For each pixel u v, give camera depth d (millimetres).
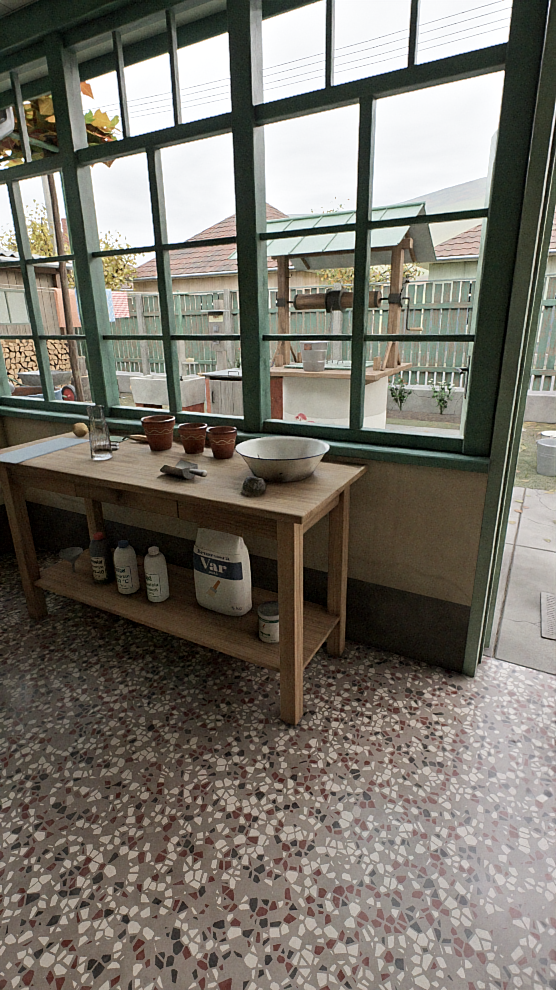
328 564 1871
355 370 1779
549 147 1293
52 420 2543
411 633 1935
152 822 1343
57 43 1939
